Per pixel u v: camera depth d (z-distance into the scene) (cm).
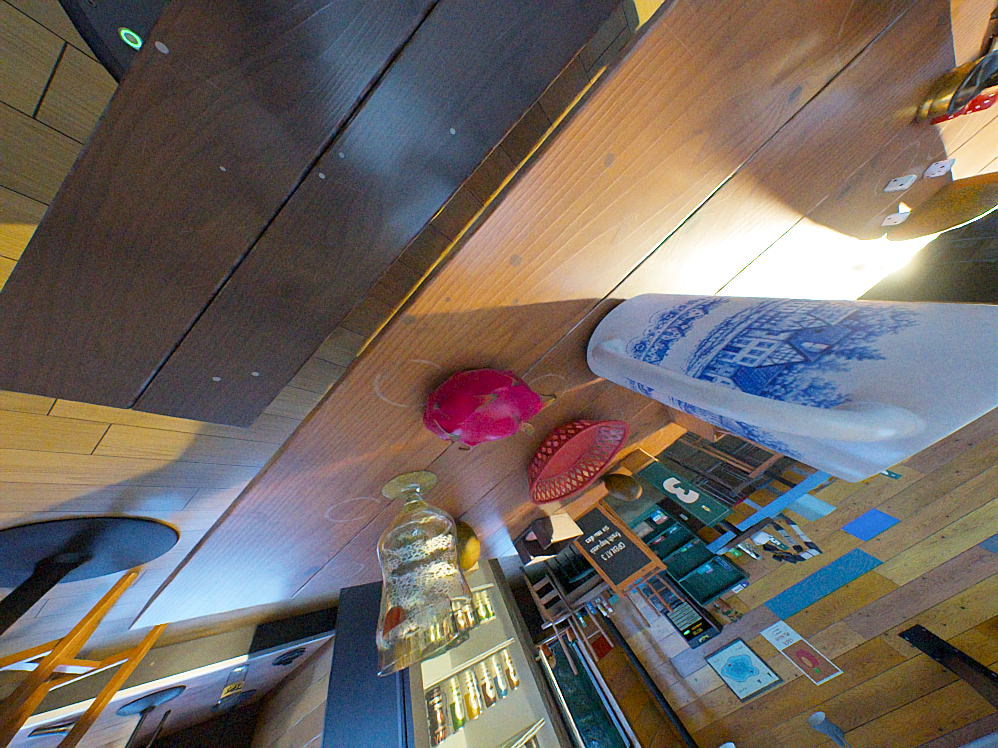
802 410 10.7
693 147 19.9
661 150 19.1
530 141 71.5
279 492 23.8
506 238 18.4
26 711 87.1
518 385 19.1
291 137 28.8
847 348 12.6
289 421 92.2
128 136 24.9
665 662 382.8
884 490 339.1
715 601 369.8
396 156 33.2
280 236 33.3
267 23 24.3
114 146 24.9
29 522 78.0
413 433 26.2
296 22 24.8
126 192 26.7
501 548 59.5
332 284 38.6
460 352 22.6
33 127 42.9
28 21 38.2
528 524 57.1
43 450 69.0
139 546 95.7
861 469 12.7
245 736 184.6
